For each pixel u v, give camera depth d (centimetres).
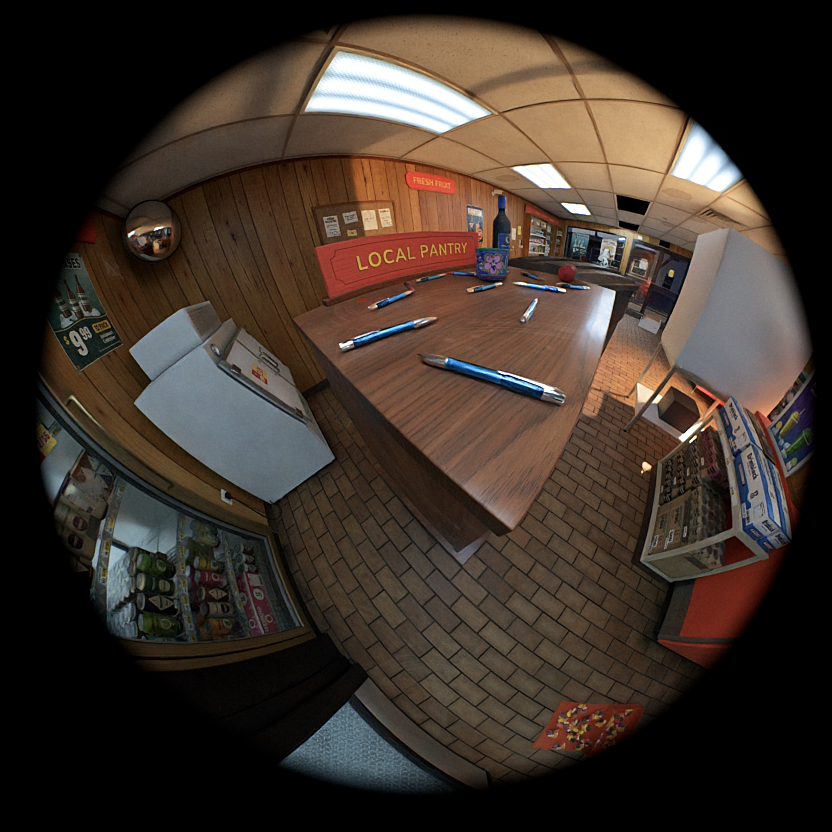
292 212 99.9
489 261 38.9
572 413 11.6
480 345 19.2
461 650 51.9
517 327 22.0
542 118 40.0
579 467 113.6
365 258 42.3
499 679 37.3
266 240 100.1
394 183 134.2
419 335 22.2
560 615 55.0
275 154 54.1
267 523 93.6
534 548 84.3
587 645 38.0
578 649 38.2
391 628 61.9
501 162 123.1
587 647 37.2
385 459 48.9
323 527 102.7
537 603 62.9
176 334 45.1
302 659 32.8
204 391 55.5
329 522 105.2
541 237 366.9
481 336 20.7
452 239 56.1
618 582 56.2
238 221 75.7
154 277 47.5
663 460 85.4
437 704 30.2
